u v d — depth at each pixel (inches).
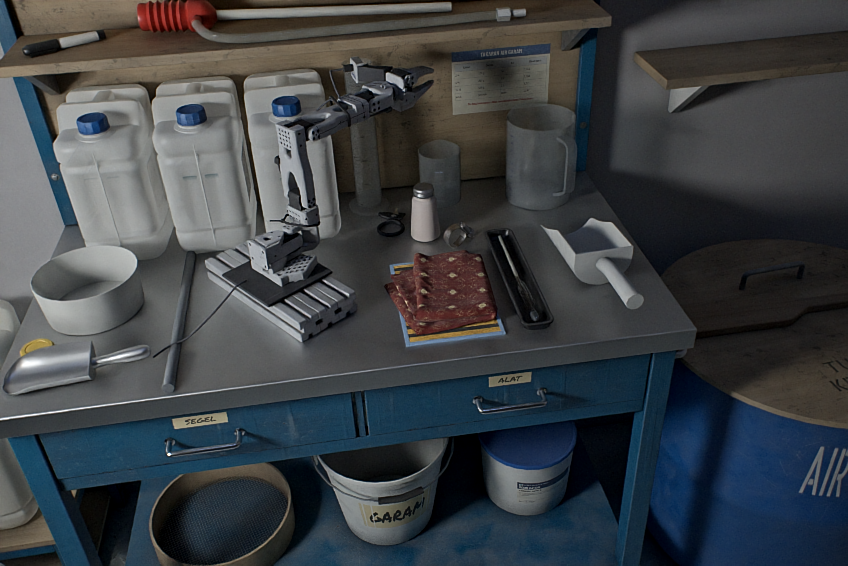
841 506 61.45
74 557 55.05
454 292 53.54
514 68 63.51
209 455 51.95
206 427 50.59
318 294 52.61
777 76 61.38
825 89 70.32
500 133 66.49
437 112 64.62
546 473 66.98
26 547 65.48
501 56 62.80
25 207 65.39
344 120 52.36
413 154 66.37
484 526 69.45
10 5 55.71
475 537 68.55
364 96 54.11
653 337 50.45
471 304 52.02
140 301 54.62
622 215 74.48
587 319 51.86
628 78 66.93
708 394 61.86
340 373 48.43
